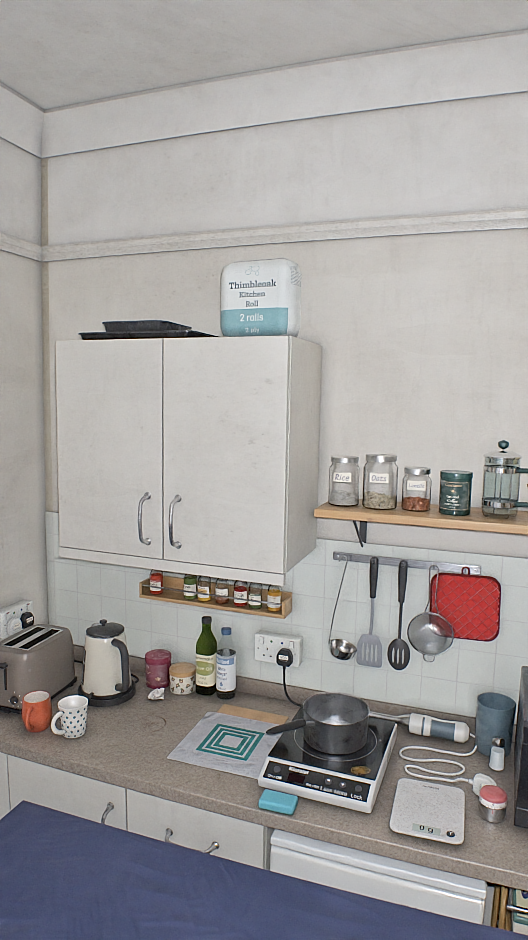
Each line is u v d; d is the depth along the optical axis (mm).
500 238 1585
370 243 1700
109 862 1251
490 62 1506
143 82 1724
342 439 1787
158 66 1636
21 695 1774
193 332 1636
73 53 1569
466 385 1654
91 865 1240
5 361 1954
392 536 1766
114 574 2099
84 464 1733
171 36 1492
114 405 1678
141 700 1900
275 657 1882
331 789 1414
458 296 1636
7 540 2009
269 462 1541
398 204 1663
